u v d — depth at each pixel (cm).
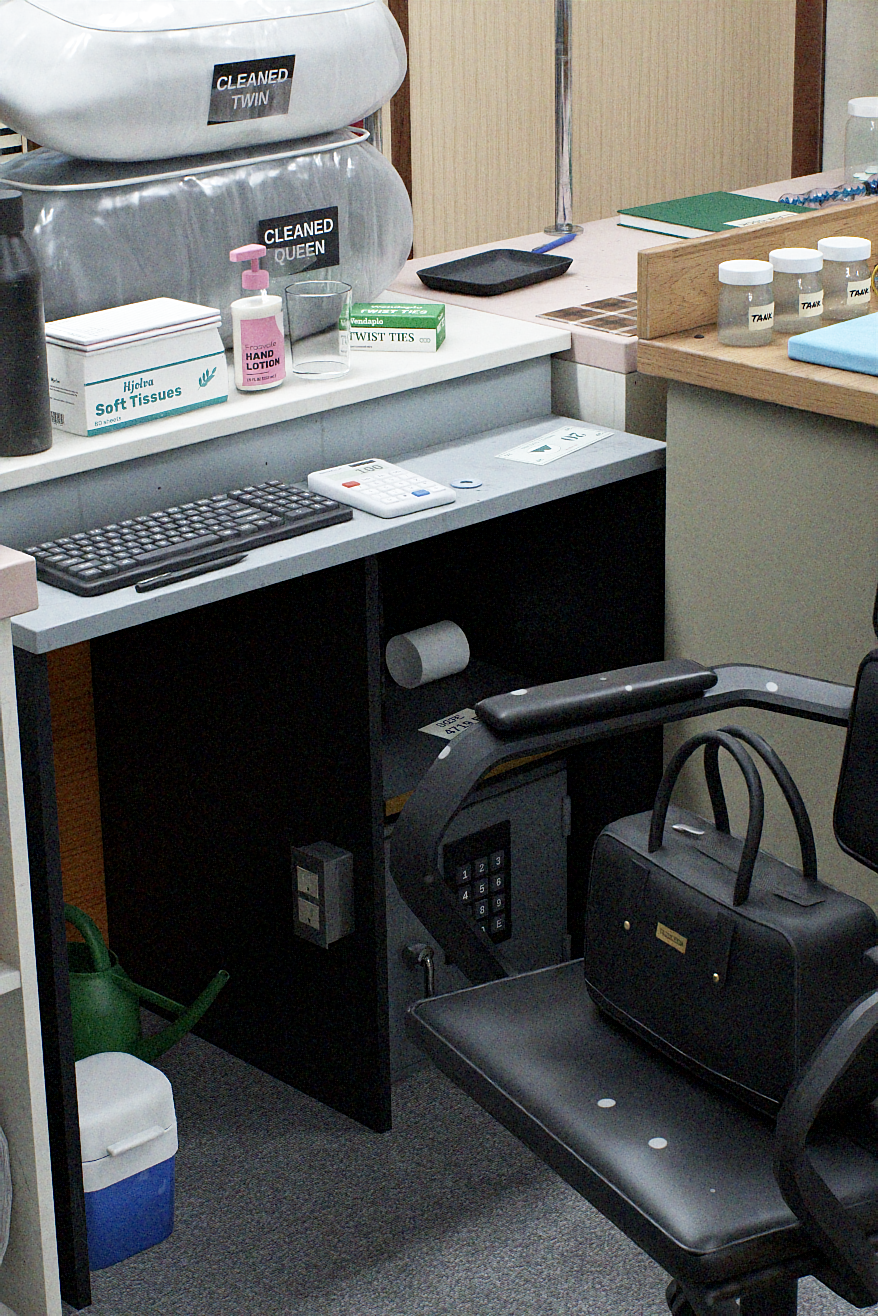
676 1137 228.7
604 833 245.3
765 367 302.2
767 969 227.8
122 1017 335.6
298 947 331.2
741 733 234.0
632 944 241.4
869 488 299.5
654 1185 223.7
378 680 310.0
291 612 316.1
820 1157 227.5
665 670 266.0
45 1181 279.2
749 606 316.7
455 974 342.4
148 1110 300.2
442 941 264.0
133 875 353.8
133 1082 302.1
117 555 283.2
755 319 308.8
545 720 258.1
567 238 383.9
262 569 286.2
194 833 341.4
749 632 317.7
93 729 351.8
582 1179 228.8
